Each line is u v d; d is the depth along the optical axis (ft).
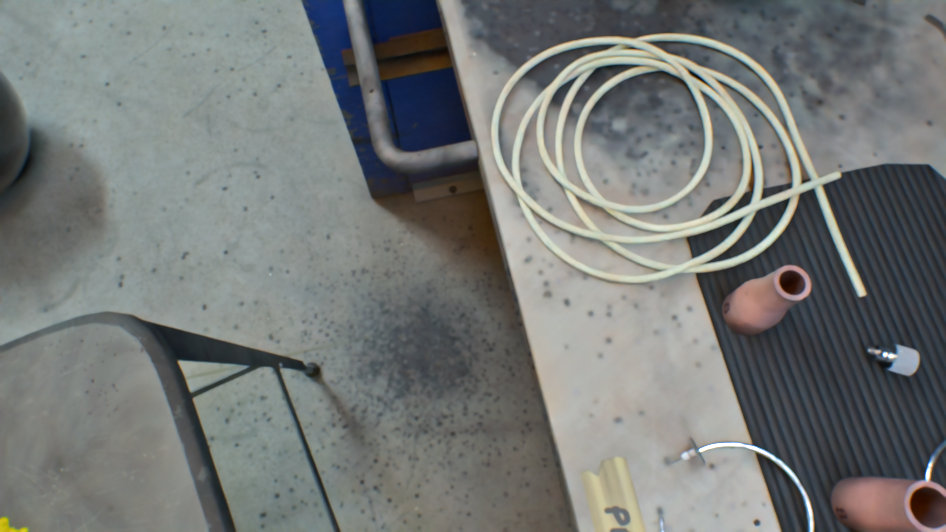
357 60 1.069
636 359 0.898
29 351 1.884
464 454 3.729
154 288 4.019
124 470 1.794
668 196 0.974
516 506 3.645
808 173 0.969
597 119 1.011
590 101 1.009
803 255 0.933
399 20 2.716
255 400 3.814
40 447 1.813
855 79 1.037
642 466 0.855
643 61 1.020
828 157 0.996
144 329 1.923
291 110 4.411
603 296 0.926
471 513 3.632
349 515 3.624
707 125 0.998
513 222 0.959
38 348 1.887
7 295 3.999
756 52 1.051
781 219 0.943
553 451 0.898
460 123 3.591
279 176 4.259
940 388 0.876
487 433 3.766
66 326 1.912
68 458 1.805
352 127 3.358
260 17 4.641
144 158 4.292
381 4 2.606
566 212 0.965
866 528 0.777
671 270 0.911
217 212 4.178
